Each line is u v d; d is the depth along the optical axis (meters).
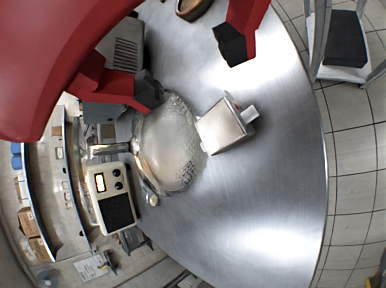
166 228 0.291
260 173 0.128
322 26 0.208
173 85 0.217
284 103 0.106
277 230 0.114
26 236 0.584
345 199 0.523
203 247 0.201
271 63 0.108
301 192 0.099
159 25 0.242
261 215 0.128
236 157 0.147
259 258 0.128
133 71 0.232
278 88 0.107
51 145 1.264
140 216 0.433
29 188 0.844
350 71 0.386
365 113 0.426
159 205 0.299
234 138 0.115
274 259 0.114
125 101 0.058
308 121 0.093
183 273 1.614
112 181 0.373
